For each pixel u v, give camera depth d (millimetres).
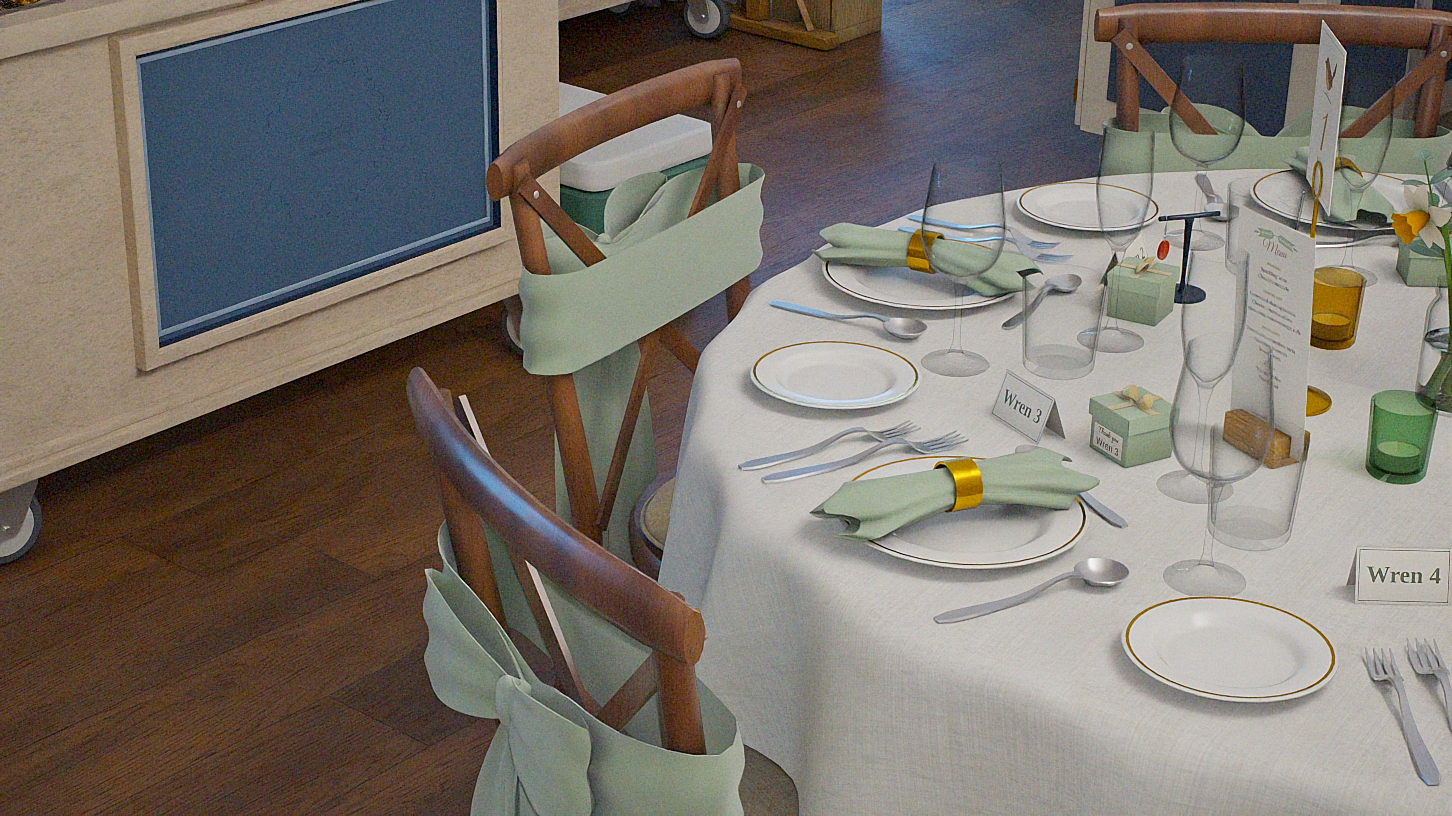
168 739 3165
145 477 3861
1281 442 2167
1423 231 2199
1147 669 1819
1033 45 6232
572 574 1744
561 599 2037
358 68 3783
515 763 1856
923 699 1879
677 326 4475
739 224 2832
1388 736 1771
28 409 3482
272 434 4016
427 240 4001
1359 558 1949
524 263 2576
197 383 3713
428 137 3942
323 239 3826
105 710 3226
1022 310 2498
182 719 3210
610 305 2631
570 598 2022
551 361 2596
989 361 2385
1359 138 3104
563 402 2629
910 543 2000
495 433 4037
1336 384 2350
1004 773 1857
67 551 3630
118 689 3275
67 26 3317
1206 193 2845
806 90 5836
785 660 2052
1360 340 2454
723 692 2109
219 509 3765
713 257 2793
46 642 3385
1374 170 3121
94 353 3545
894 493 2014
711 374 2345
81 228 3466
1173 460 2189
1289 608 1942
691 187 2883
